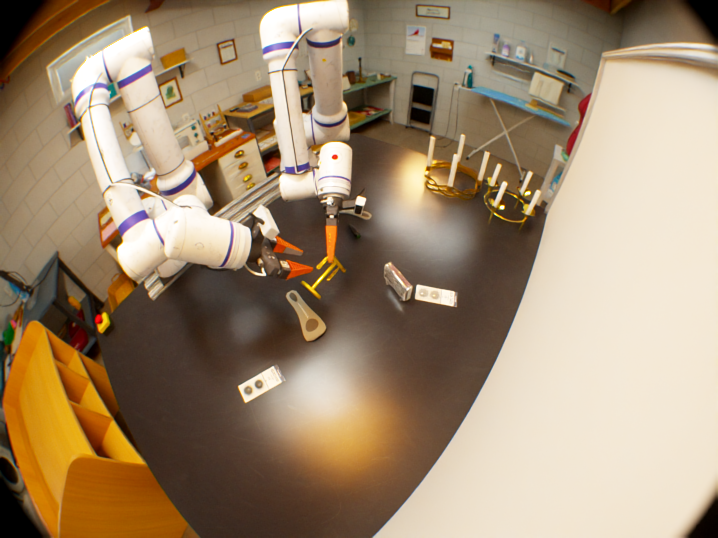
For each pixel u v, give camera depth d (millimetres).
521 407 322
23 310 725
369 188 1196
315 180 753
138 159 1574
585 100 977
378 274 891
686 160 96
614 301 213
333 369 694
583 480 102
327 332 764
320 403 634
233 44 1639
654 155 171
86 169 1156
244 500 448
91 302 1472
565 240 568
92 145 320
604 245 301
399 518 393
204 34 1361
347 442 569
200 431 558
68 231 1188
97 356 1380
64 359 731
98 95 291
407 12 2196
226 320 789
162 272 838
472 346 718
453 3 1813
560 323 363
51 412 362
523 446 235
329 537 400
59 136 775
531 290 725
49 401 387
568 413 192
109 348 686
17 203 582
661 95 129
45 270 980
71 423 380
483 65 2249
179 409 590
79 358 804
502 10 1571
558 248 612
